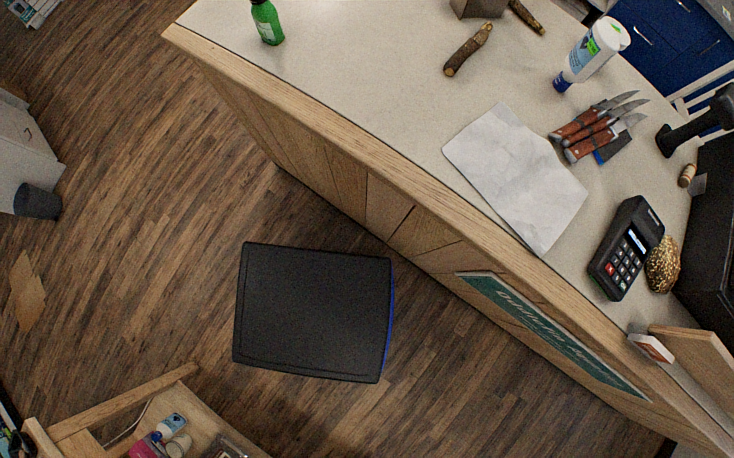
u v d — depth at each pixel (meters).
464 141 0.412
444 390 1.180
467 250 0.544
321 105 0.431
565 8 1.208
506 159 0.403
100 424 0.572
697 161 0.421
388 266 0.916
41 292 1.232
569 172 0.402
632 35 0.974
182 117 1.417
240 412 1.156
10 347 1.155
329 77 0.440
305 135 0.579
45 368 1.147
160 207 1.327
